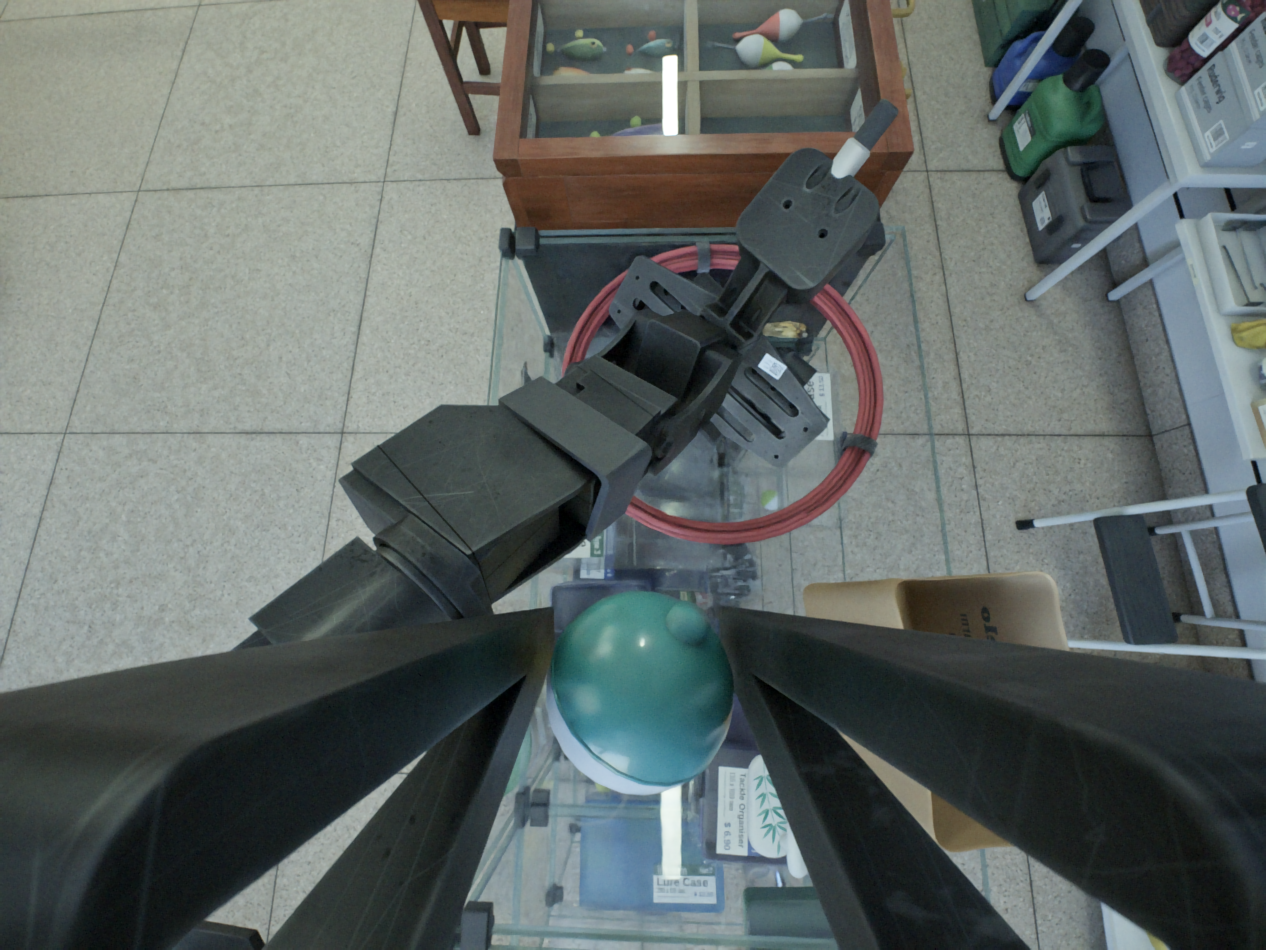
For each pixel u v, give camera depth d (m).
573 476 0.158
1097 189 1.409
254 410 1.551
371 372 1.564
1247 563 1.167
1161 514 1.360
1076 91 1.421
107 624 1.413
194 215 1.742
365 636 0.055
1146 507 1.103
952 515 1.384
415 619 0.132
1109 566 1.116
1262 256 1.054
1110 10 1.517
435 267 1.645
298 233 1.702
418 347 1.578
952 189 1.633
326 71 1.875
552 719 0.076
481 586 0.144
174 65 1.923
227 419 1.548
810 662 0.058
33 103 1.913
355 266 1.660
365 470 0.151
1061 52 1.540
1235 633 1.196
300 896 1.231
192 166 1.795
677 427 0.193
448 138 1.771
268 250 1.691
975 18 1.801
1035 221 1.543
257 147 1.802
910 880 0.050
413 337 1.587
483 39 1.877
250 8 1.978
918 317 1.529
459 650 0.053
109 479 1.518
